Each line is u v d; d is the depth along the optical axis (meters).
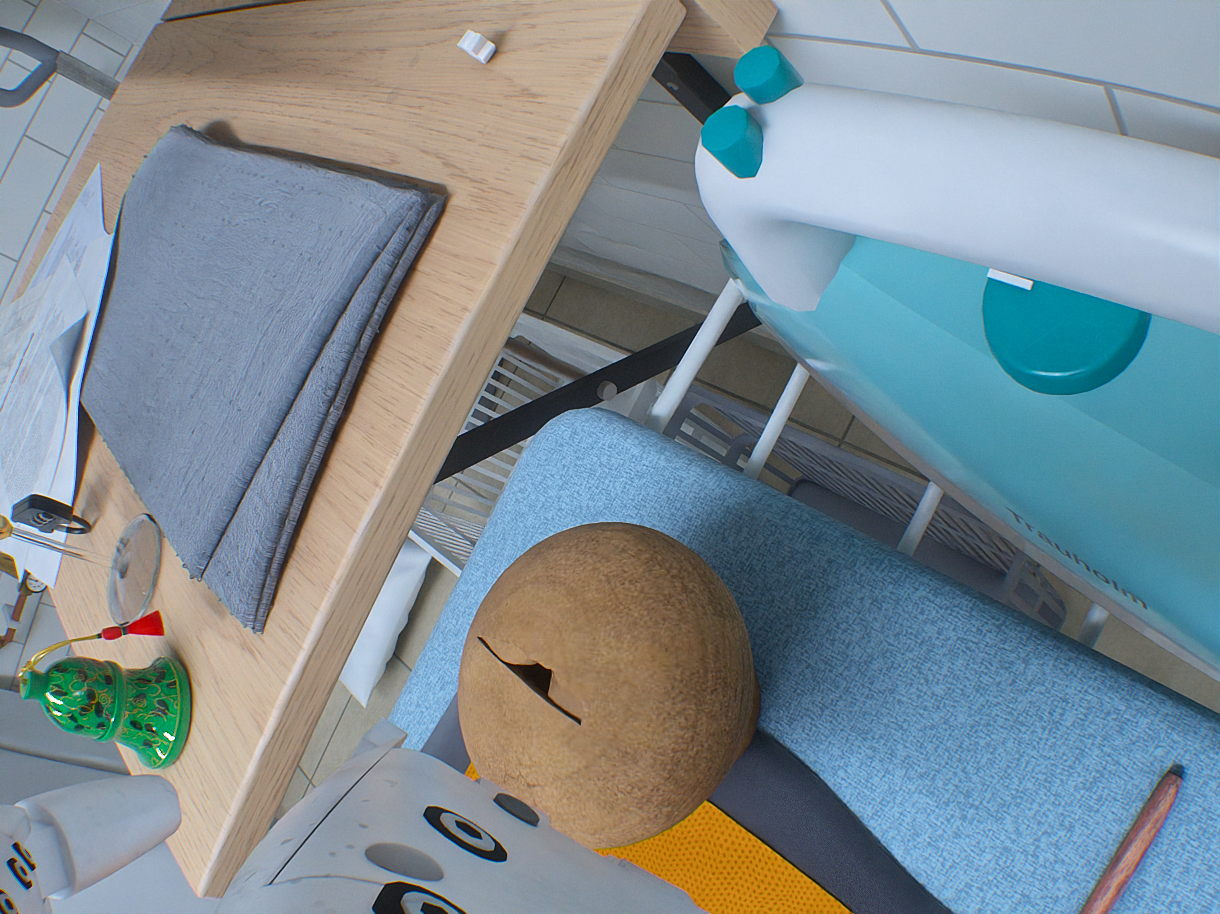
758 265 0.249
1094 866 0.209
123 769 1.632
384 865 0.070
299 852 0.067
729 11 0.431
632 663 0.230
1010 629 0.248
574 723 0.230
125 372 0.585
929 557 1.166
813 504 1.294
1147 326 0.190
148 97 0.866
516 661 0.245
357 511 0.407
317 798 0.083
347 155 0.520
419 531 1.345
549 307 1.751
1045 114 0.409
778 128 0.190
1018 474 0.222
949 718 0.249
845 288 0.250
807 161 0.185
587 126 0.404
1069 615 1.032
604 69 0.400
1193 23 0.279
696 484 0.328
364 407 0.428
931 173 0.163
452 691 0.367
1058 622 1.025
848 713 0.268
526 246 0.407
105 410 0.590
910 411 0.252
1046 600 0.936
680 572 0.244
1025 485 0.222
